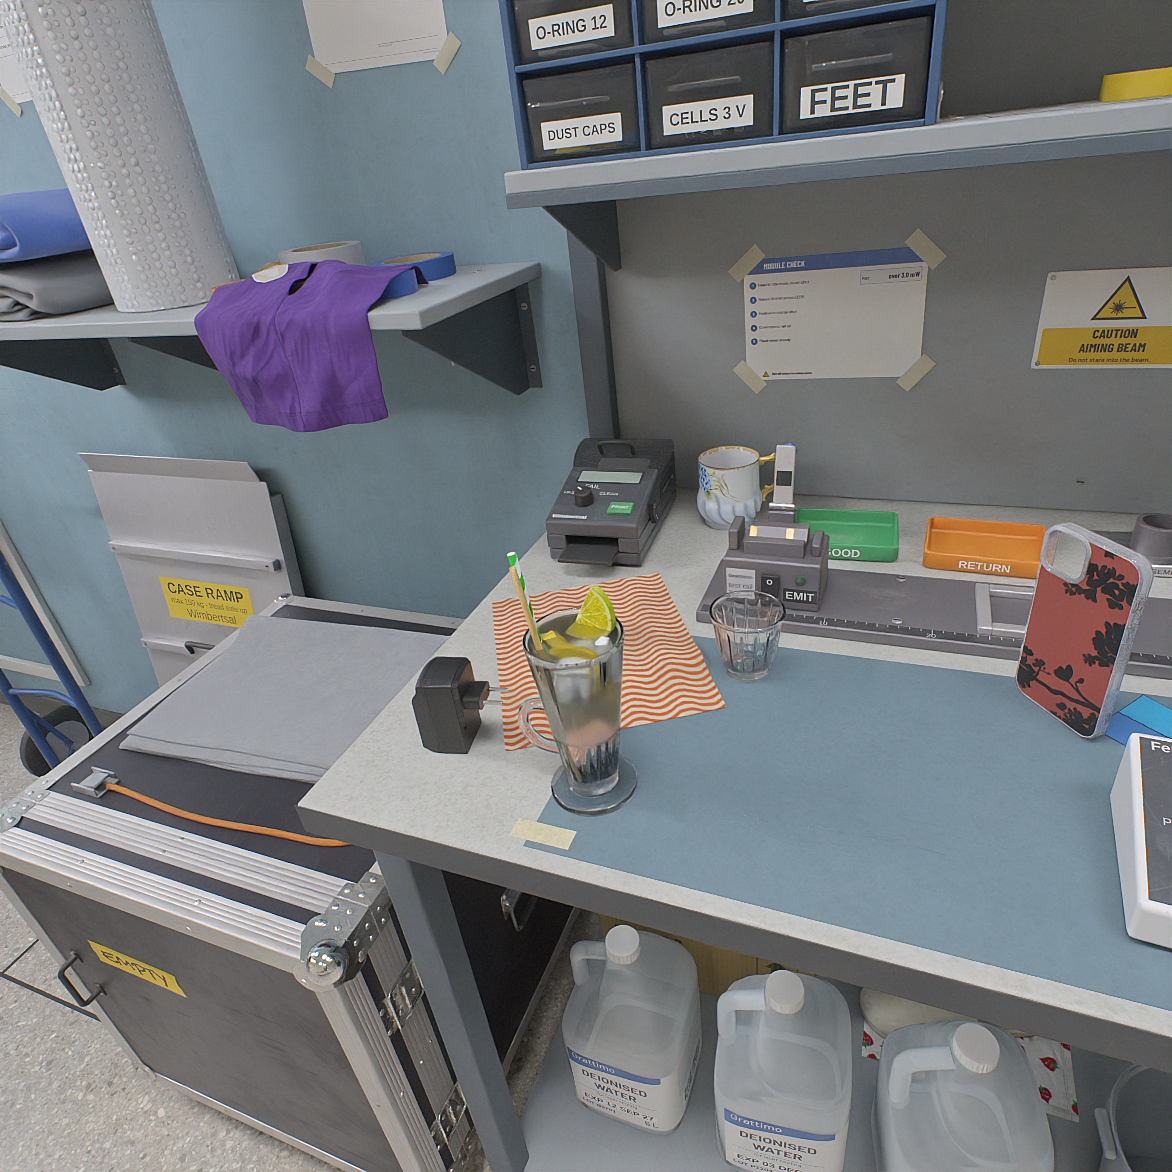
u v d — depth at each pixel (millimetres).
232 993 920
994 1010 460
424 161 1054
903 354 919
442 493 1343
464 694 658
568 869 559
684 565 927
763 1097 913
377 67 1013
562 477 1234
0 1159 1268
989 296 858
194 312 990
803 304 932
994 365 891
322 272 926
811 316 936
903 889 515
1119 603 550
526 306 1103
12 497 1844
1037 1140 821
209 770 1060
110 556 1818
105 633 2007
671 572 916
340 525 1478
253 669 1243
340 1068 915
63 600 2000
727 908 517
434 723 662
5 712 2396
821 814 577
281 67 1061
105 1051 1409
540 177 730
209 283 1055
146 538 1648
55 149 960
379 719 733
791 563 769
